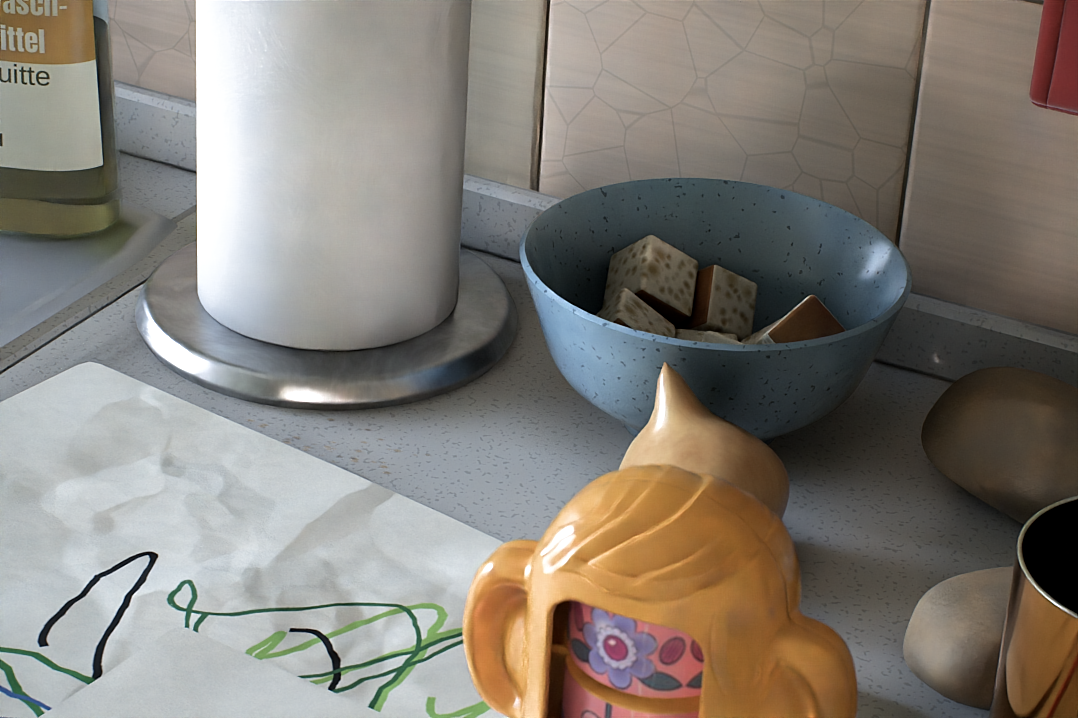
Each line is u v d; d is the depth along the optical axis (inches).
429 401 38.55
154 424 37.38
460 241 43.06
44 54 41.10
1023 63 37.72
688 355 35.07
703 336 36.76
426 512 35.68
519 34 41.41
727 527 22.81
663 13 40.09
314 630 33.11
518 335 40.55
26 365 38.82
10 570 33.91
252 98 37.12
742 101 40.06
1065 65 35.02
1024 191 38.50
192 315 39.45
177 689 31.79
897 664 33.22
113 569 34.08
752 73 39.79
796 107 39.67
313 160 37.26
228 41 37.02
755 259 39.70
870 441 38.24
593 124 41.45
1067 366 38.88
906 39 38.41
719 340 36.67
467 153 42.75
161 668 32.16
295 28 36.38
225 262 38.66
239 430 37.35
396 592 33.98
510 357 39.90
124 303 40.75
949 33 38.06
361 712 31.59
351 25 36.35
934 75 38.42
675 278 38.50
